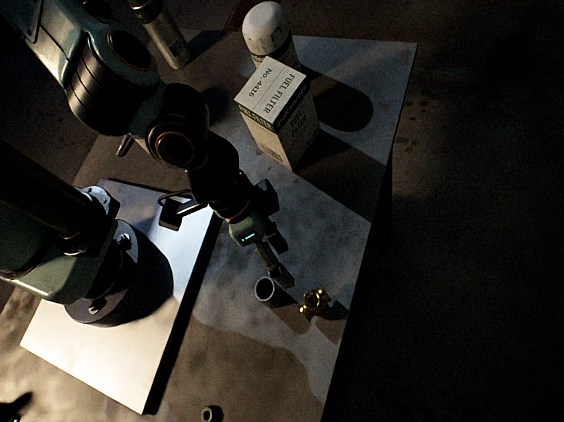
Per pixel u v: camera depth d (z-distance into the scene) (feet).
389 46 2.237
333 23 6.376
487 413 3.594
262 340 1.758
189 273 1.975
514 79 4.916
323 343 1.668
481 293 4.024
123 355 1.900
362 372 4.073
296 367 1.662
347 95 2.186
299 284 1.813
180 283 1.967
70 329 2.067
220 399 1.709
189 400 1.751
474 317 3.954
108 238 1.564
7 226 1.373
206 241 2.063
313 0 6.771
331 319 1.699
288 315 1.768
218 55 2.692
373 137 2.017
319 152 2.086
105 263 1.837
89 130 7.264
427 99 5.202
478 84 5.050
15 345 2.201
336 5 6.532
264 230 1.131
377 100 2.106
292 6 6.884
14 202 1.193
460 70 5.226
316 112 2.206
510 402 3.574
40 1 0.732
